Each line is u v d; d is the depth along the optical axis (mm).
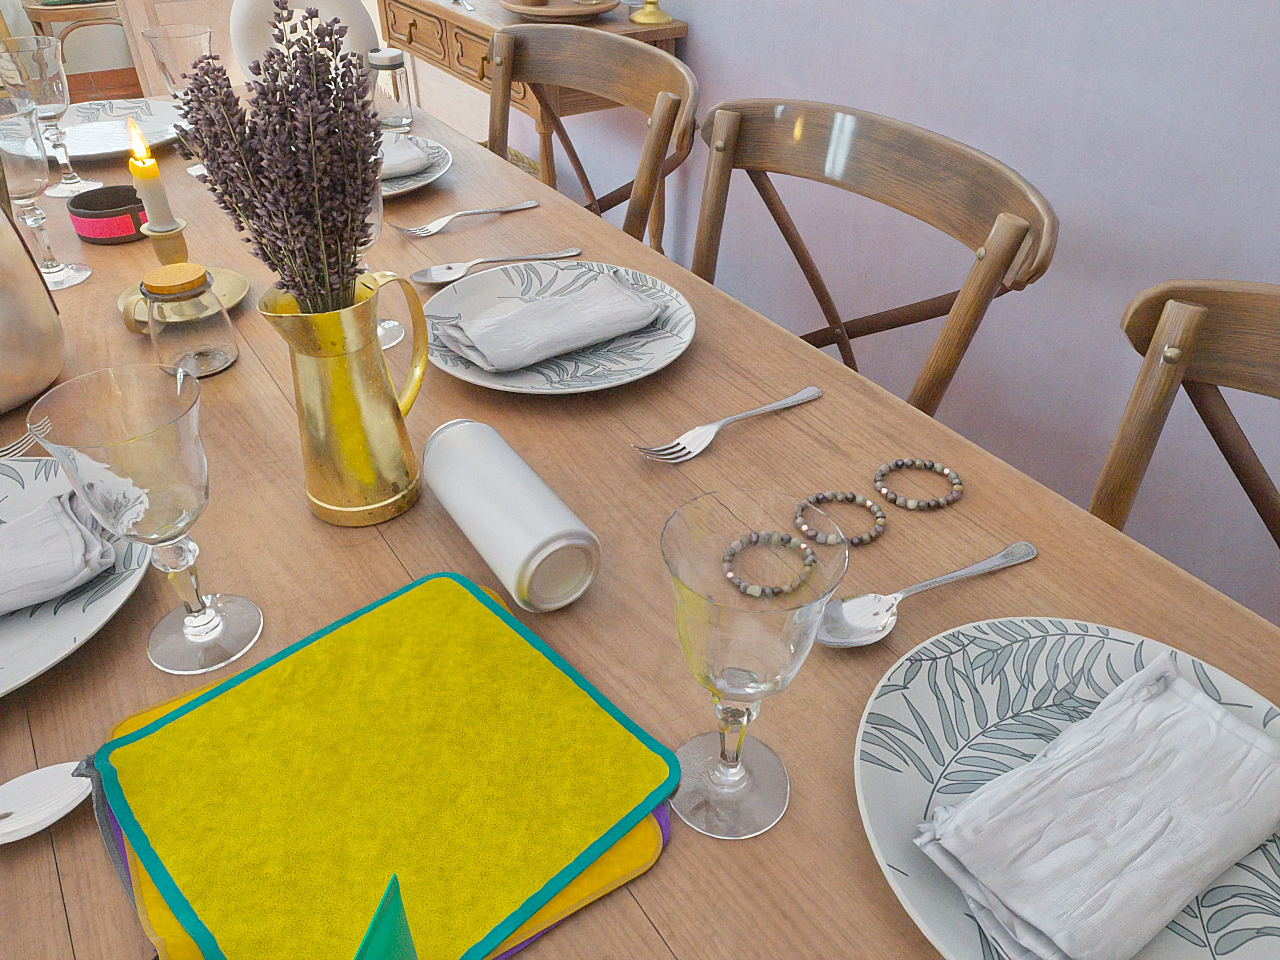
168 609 611
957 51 1476
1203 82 1196
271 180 547
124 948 436
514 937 439
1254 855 476
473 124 3112
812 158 1199
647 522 692
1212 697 546
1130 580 650
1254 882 464
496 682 559
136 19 3442
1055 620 584
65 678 564
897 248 1715
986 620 583
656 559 659
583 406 817
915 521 698
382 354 644
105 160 1302
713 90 1995
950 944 422
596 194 2542
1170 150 1258
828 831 491
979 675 563
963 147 1038
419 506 702
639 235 1359
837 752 531
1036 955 426
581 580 612
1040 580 649
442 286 1003
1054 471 1591
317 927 438
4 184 832
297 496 709
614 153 2399
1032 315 1524
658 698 560
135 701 551
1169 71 1225
